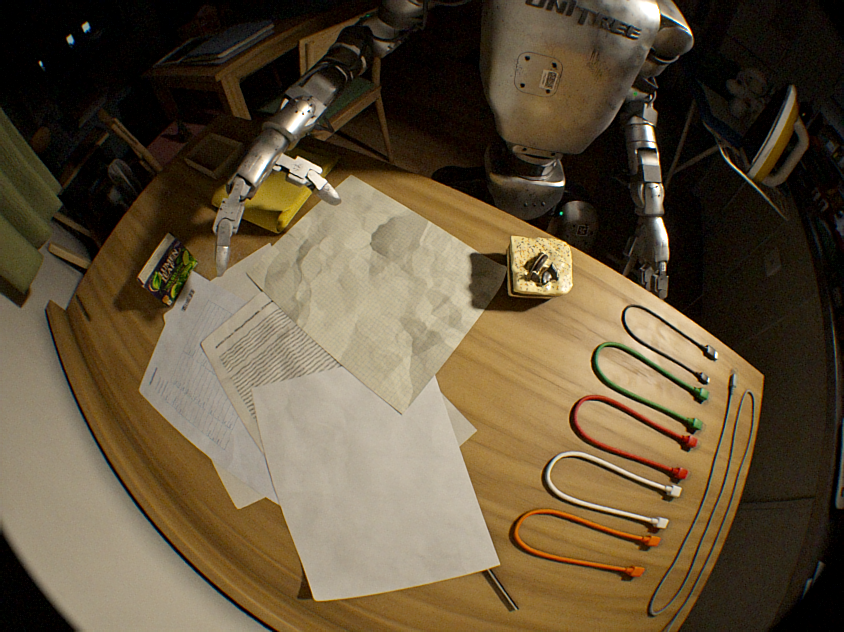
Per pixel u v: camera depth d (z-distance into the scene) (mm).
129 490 241
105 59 1792
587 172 1587
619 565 255
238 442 329
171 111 1213
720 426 327
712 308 1052
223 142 557
